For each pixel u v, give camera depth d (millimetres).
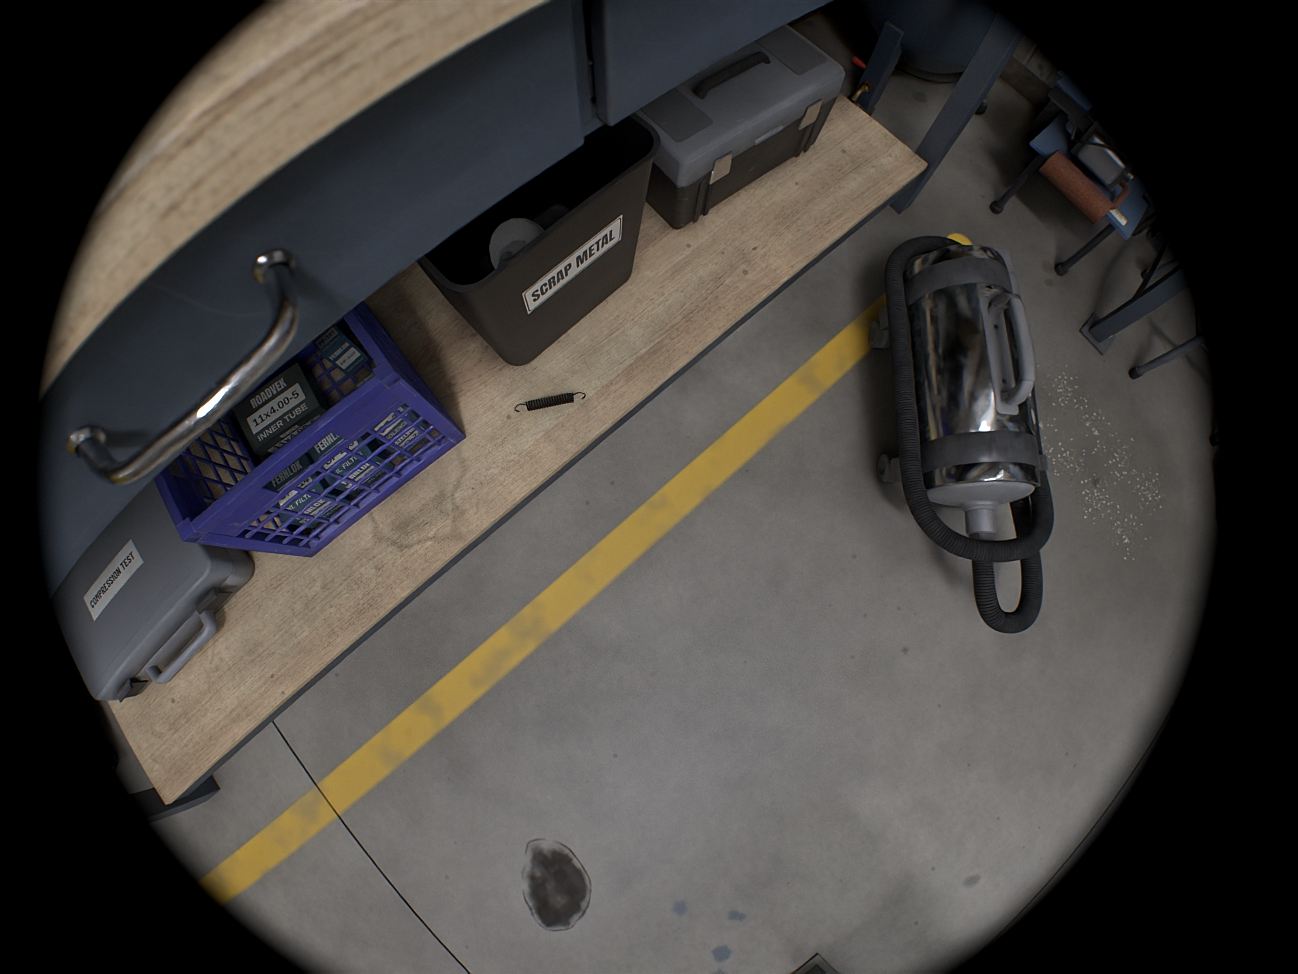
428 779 899
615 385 893
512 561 986
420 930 836
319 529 779
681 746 912
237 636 801
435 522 842
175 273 192
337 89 155
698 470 1023
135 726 762
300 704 927
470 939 834
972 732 909
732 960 824
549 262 681
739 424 1044
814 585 974
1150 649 932
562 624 960
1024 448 761
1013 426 767
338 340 814
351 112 166
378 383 598
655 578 978
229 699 778
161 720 767
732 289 933
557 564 984
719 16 290
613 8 239
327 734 915
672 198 881
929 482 838
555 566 984
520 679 939
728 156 830
